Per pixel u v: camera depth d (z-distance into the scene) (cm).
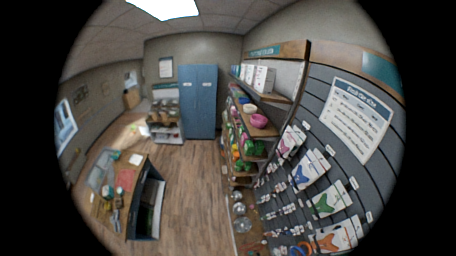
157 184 128.8
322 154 37.5
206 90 192.6
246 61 157.5
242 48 190.3
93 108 126.2
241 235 69.8
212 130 249.6
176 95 227.4
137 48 168.2
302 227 29.4
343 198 15.4
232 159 119.1
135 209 48.0
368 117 12.6
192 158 212.1
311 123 47.4
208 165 203.3
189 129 238.1
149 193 102.4
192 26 122.5
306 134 51.1
